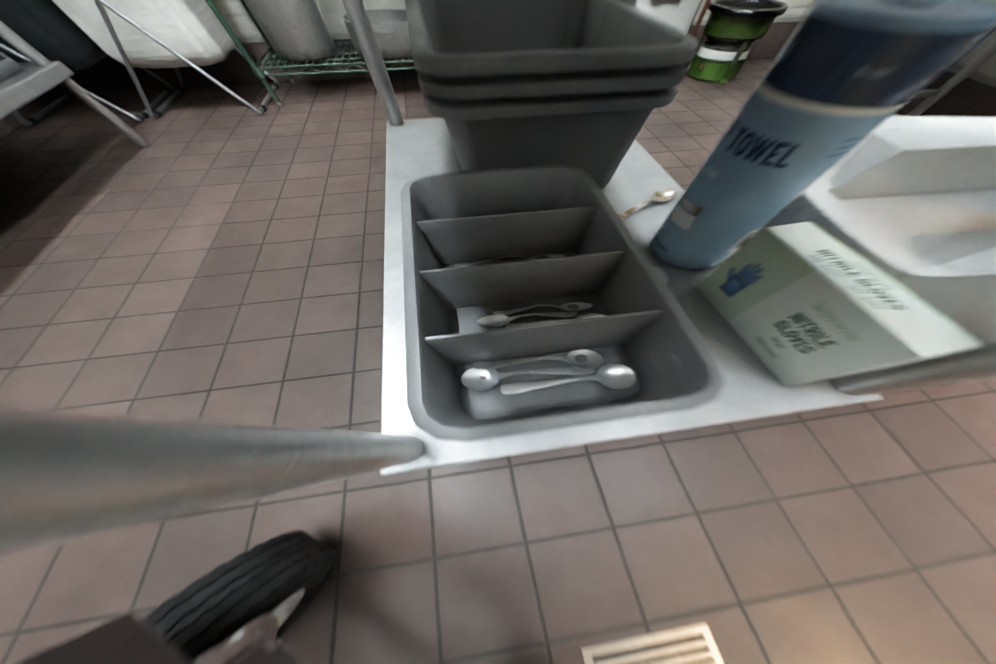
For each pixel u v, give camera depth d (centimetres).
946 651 37.8
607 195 54.2
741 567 42.5
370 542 44.0
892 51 19.4
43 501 5.8
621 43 45.1
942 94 109.0
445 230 37.5
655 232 48.4
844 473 49.2
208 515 45.9
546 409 31.6
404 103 132.2
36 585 41.3
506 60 31.4
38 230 83.7
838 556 43.1
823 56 21.1
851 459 50.4
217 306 68.6
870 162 38.0
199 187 95.5
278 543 33.4
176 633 23.4
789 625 39.1
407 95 137.2
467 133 39.9
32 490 5.6
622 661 37.2
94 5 94.6
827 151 25.8
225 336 64.1
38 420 6.2
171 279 73.3
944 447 51.5
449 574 42.0
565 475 49.0
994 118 40.4
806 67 22.1
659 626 39.1
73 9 95.2
